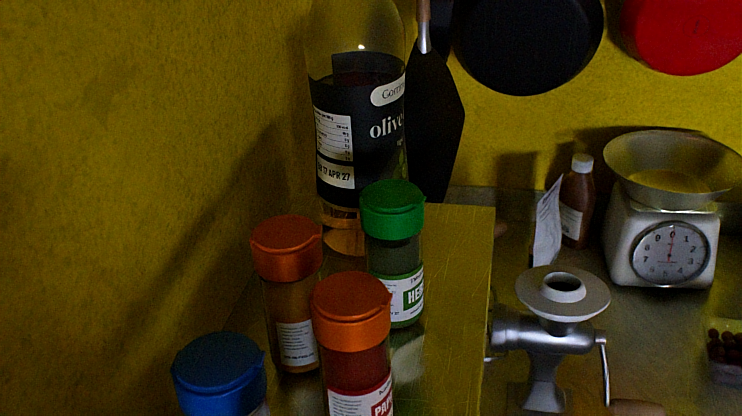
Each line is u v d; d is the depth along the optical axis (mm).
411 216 465
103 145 361
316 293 387
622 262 1327
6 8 287
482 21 1253
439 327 521
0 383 299
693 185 1338
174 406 463
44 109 314
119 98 373
